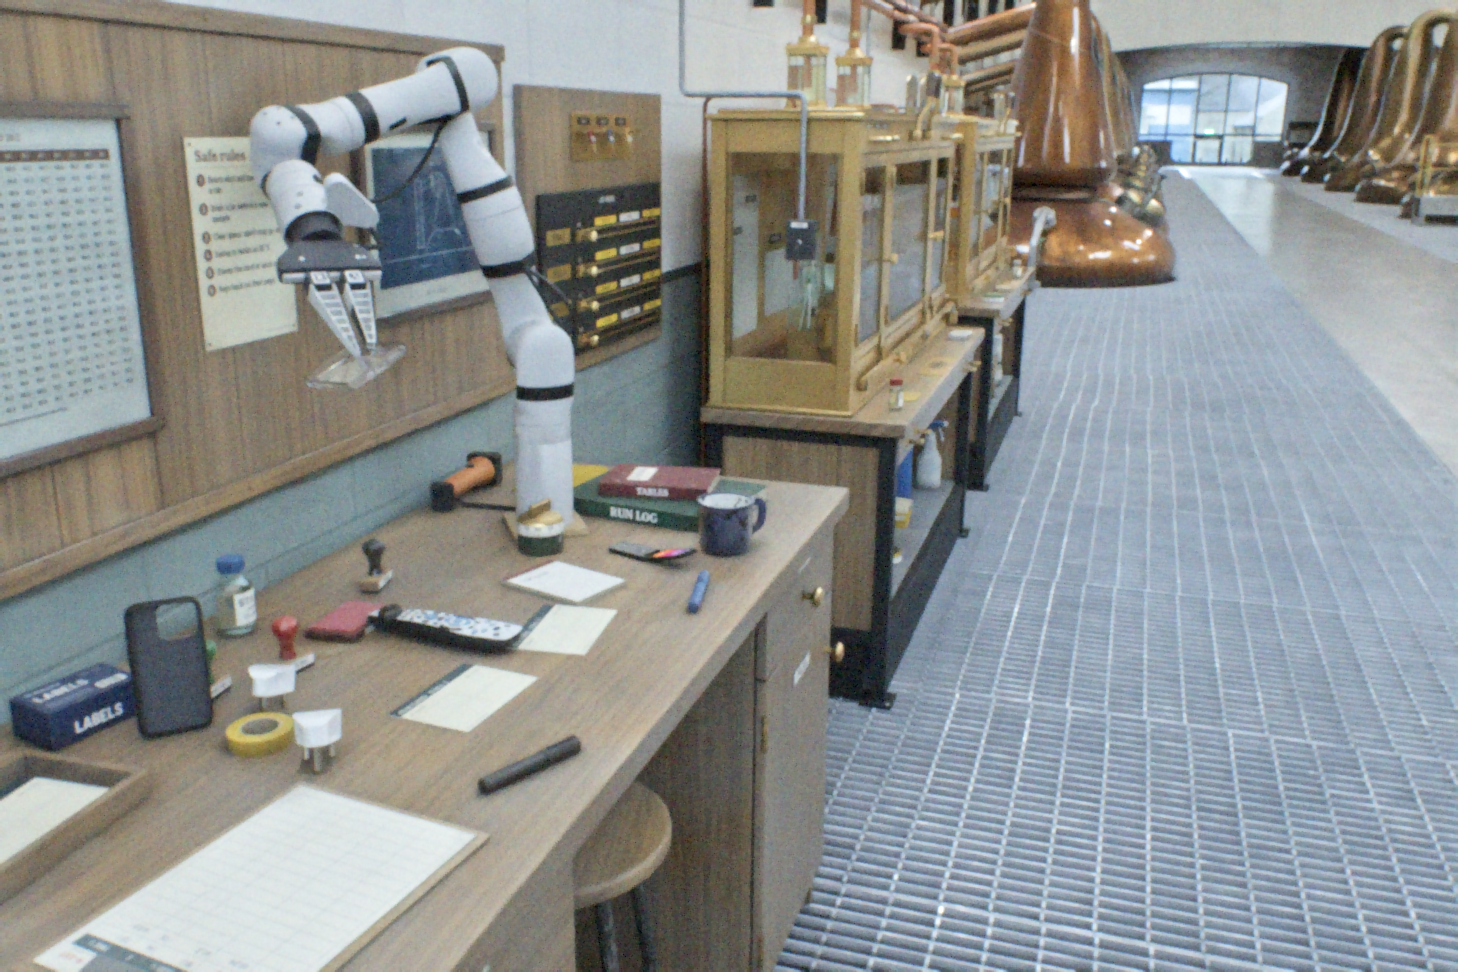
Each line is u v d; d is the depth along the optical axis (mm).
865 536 3273
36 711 1299
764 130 3077
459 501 2147
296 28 1716
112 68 1425
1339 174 31328
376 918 1024
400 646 1573
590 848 1598
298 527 1869
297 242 1489
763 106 3928
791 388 3223
